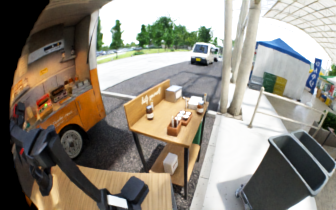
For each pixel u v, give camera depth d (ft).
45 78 1.780
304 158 2.161
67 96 2.741
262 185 2.618
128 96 9.266
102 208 0.704
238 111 8.746
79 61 3.498
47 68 1.719
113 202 0.916
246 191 3.313
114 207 0.915
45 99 1.605
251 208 2.949
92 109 4.372
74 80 3.964
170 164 3.109
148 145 5.562
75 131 3.516
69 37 2.375
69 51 2.852
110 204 0.859
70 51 2.924
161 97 3.377
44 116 1.456
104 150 4.641
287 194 1.800
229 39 6.325
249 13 5.207
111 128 6.060
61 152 0.409
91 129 5.561
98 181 1.369
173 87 3.472
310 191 1.266
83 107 3.768
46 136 0.293
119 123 6.599
